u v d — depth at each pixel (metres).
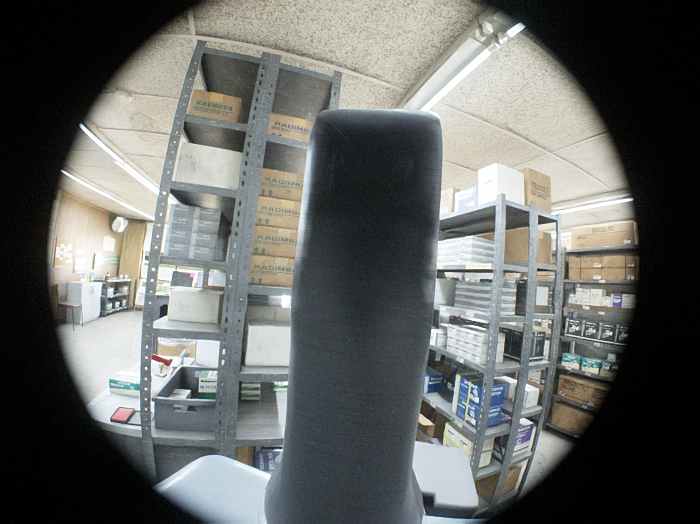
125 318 5.735
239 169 0.977
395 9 0.890
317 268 0.066
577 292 2.495
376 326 0.062
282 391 1.341
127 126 1.890
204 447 0.881
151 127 1.926
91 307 4.911
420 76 1.256
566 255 2.891
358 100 1.513
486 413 1.351
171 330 0.837
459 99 1.387
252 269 0.980
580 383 2.287
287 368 1.004
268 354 1.003
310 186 0.070
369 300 0.062
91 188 3.820
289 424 0.067
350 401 0.061
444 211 1.928
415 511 0.069
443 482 0.201
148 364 0.805
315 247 0.067
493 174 1.505
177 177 0.899
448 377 2.096
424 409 2.033
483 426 1.344
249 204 0.926
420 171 0.066
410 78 1.281
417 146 0.067
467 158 2.061
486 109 1.432
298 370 0.067
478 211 1.725
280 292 0.954
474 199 1.645
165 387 0.962
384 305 0.062
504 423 1.485
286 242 1.019
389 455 0.061
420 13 0.891
